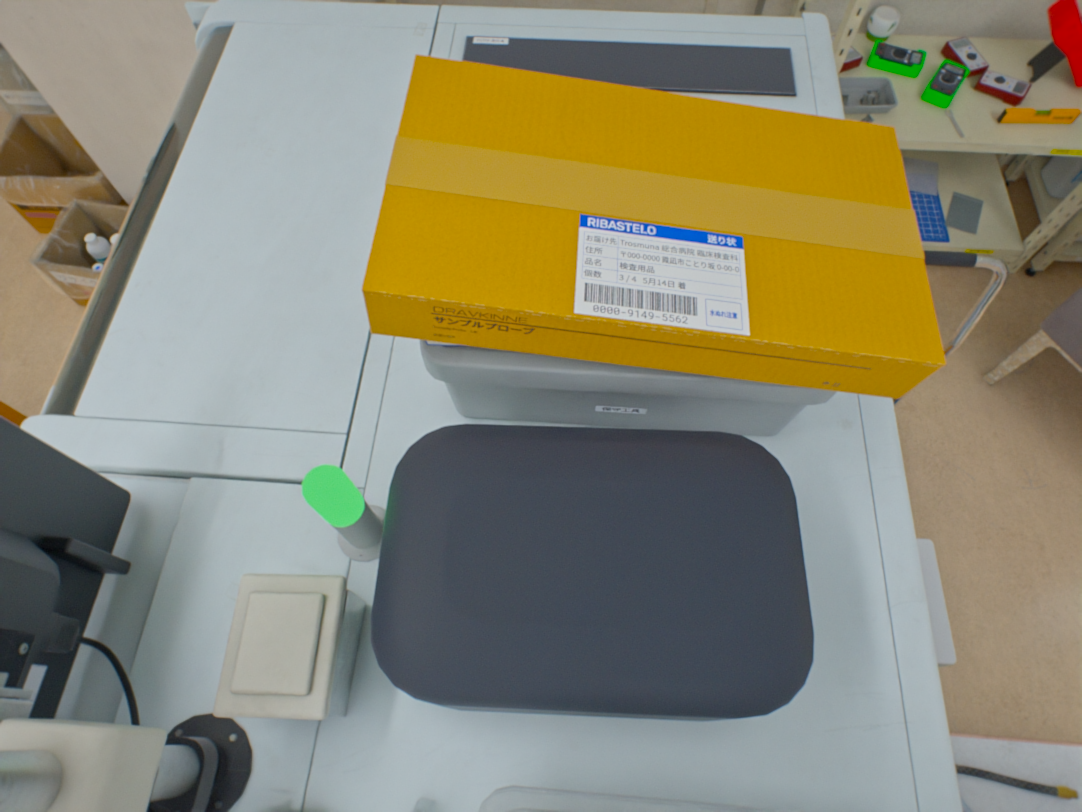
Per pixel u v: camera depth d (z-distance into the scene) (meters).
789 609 0.438
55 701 0.538
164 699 0.544
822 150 0.537
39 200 2.308
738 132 0.535
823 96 0.832
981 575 1.887
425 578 0.449
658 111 0.535
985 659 1.792
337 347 0.686
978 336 2.223
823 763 0.518
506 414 0.628
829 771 0.515
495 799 0.510
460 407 0.623
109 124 1.979
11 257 2.427
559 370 0.523
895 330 0.468
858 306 0.473
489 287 0.446
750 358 0.473
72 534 0.545
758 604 0.438
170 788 0.454
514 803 0.509
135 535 0.616
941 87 1.868
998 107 1.884
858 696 0.538
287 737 0.531
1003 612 1.843
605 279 0.458
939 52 1.985
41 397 2.177
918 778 0.512
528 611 0.438
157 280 0.726
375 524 0.568
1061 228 2.260
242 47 0.888
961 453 2.046
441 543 0.458
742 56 0.858
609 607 0.438
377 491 0.618
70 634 0.518
